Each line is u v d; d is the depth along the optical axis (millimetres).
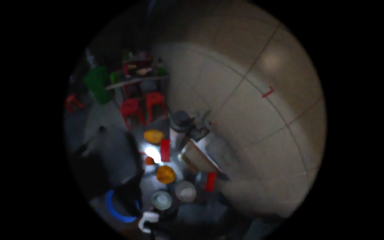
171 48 629
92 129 587
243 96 303
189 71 551
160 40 795
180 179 302
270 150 244
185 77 626
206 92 495
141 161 52
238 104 341
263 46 125
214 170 212
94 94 604
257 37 118
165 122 459
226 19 142
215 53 312
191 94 645
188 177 319
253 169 343
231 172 334
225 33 202
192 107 702
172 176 283
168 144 315
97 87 586
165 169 290
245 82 268
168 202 210
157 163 310
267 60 146
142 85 1662
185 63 550
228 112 409
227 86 354
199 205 61
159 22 592
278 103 178
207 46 322
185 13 239
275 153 221
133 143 53
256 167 324
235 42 201
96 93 627
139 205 157
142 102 1348
